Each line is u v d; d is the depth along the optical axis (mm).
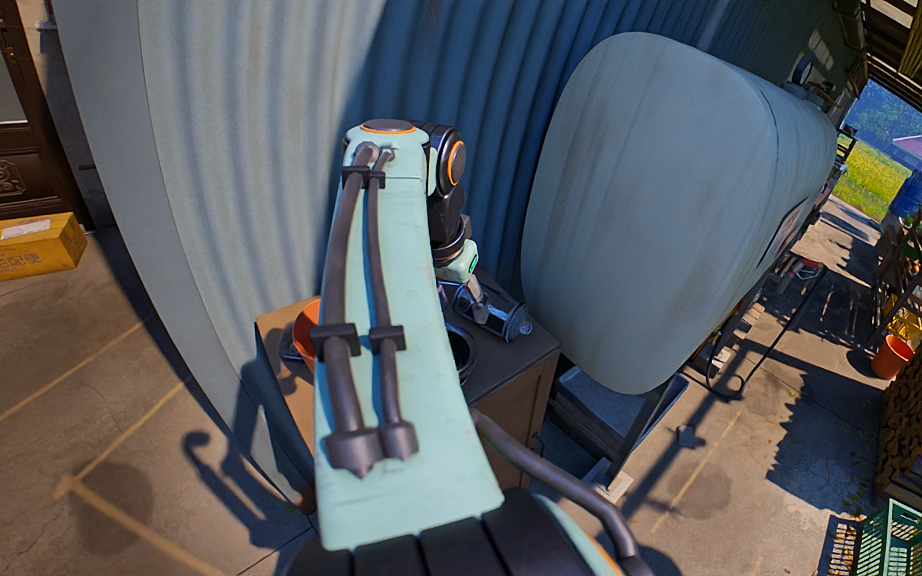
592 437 1065
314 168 415
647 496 1201
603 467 1151
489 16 583
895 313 2691
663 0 978
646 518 1120
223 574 281
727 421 1687
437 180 205
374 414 57
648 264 708
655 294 719
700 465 1413
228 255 307
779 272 3365
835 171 5245
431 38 501
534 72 748
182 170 217
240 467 492
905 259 3533
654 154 653
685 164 634
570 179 745
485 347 615
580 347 854
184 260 237
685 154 630
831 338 2741
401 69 478
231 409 336
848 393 2228
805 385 2146
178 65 171
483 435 82
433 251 251
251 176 313
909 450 1516
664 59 611
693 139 619
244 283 348
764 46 1762
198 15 167
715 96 590
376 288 79
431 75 535
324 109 388
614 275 745
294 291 448
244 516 412
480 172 775
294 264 430
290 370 354
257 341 383
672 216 665
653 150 652
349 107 431
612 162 690
